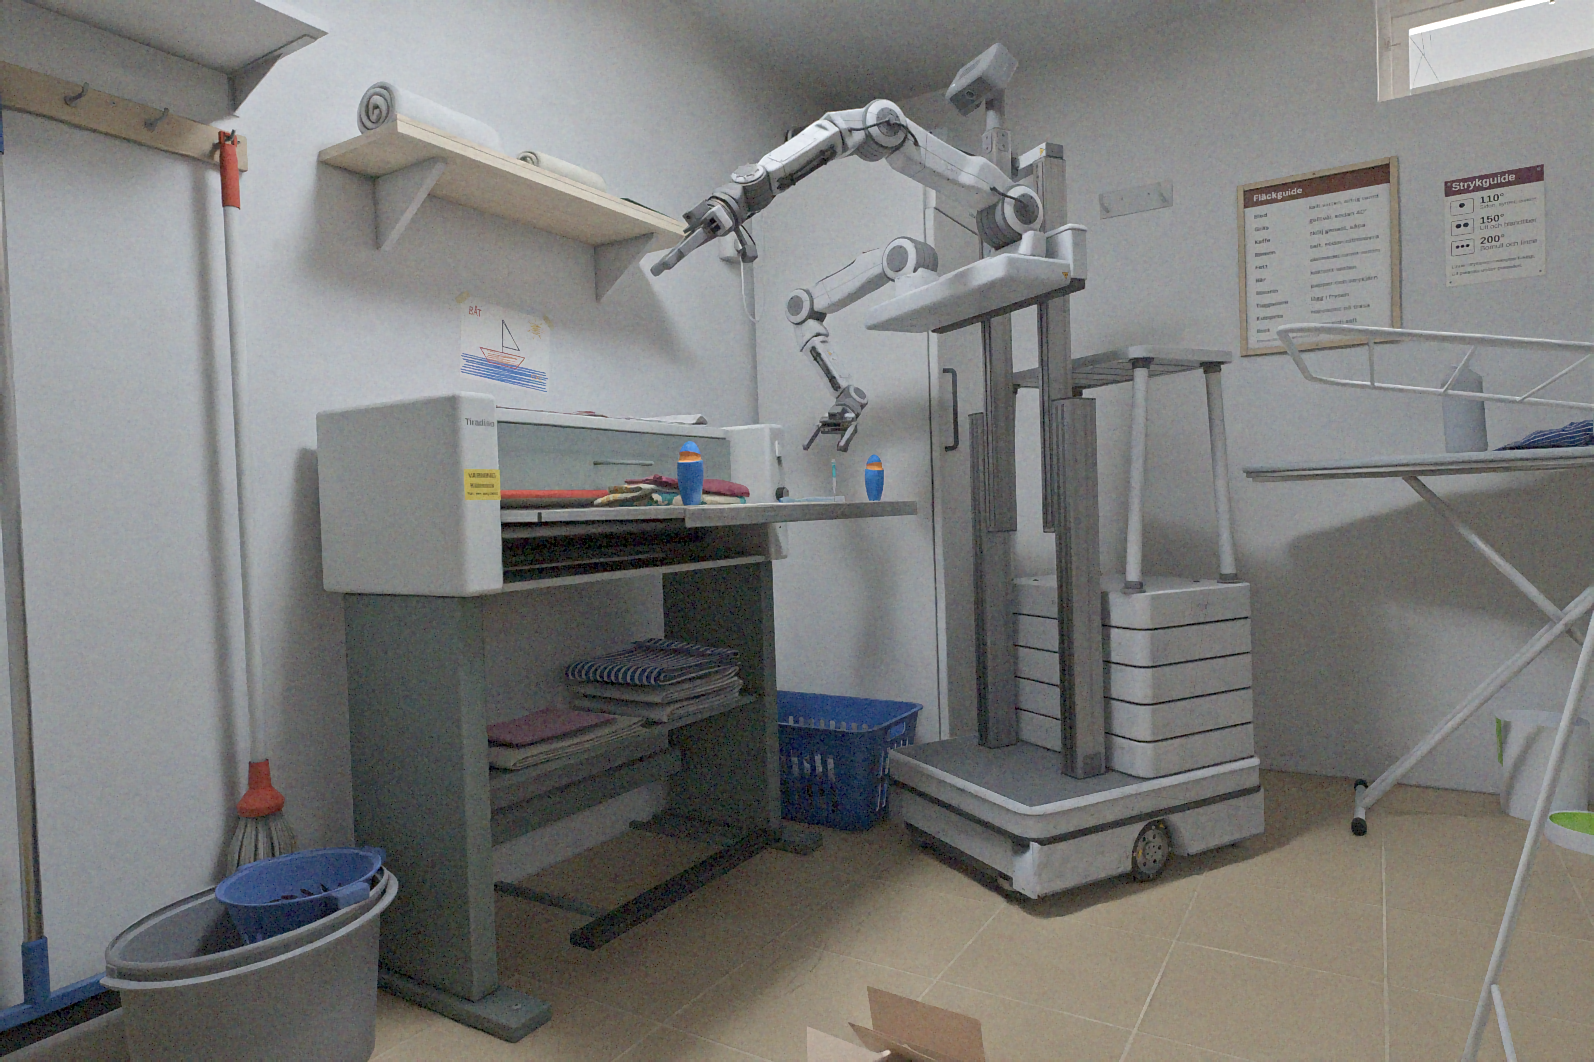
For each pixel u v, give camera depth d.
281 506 1.658
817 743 2.348
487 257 2.053
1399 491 2.552
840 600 2.777
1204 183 2.781
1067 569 1.986
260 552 1.625
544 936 1.818
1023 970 1.625
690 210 1.551
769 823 2.261
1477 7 2.563
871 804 2.344
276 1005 1.261
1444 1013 1.449
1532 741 2.246
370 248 1.814
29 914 1.297
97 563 1.418
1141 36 2.858
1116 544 2.954
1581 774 2.223
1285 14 2.653
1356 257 2.578
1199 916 1.811
